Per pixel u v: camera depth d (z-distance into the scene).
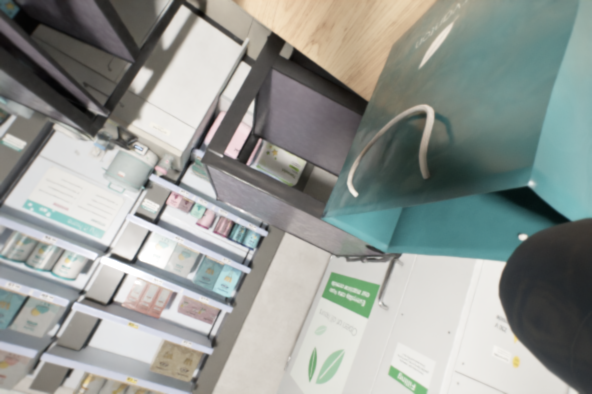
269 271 2.256
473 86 0.203
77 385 1.610
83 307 1.581
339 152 1.235
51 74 0.960
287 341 2.268
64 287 1.753
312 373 1.399
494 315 0.938
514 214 0.243
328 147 1.236
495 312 0.940
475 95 0.196
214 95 1.659
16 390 1.670
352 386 1.137
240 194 1.019
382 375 1.037
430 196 0.192
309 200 0.840
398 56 0.374
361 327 1.252
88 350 1.736
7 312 1.488
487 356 0.913
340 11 0.406
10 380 1.478
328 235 1.028
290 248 2.333
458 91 0.216
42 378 1.618
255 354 2.171
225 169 0.812
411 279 1.132
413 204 0.205
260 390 2.166
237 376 2.113
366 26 0.410
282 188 0.832
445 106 0.224
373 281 1.328
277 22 0.470
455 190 0.172
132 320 1.715
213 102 1.709
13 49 0.891
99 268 1.836
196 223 1.936
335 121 1.033
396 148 0.262
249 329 2.169
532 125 0.144
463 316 0.888
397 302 1.139
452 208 0.307
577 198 0.143
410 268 1.165
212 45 1.675
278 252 2.294
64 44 1.414
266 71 0.879
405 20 0.379
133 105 1.503
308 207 0.836
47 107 1.042
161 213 1.984
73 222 1.799
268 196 0.867
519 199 0.246
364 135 0.354
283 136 1.322
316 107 1.003
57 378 1.641
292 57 1.491
